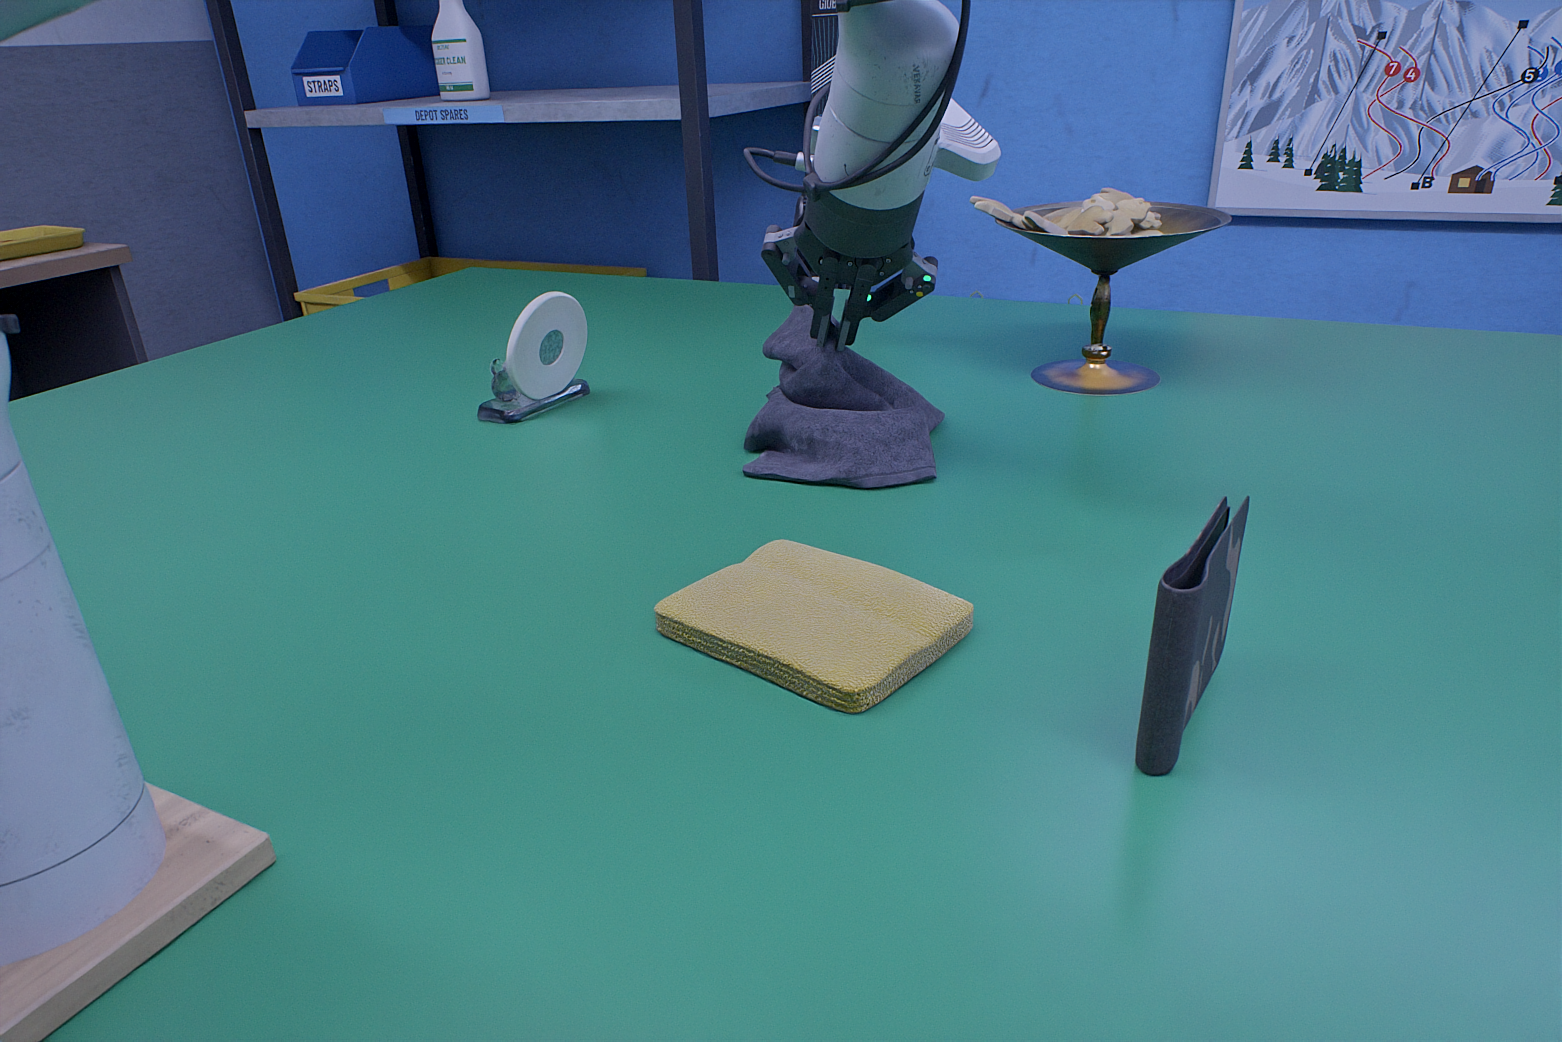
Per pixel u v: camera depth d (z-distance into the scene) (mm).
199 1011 389
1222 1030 359
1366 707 519
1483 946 385
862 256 709
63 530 805
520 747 526
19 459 370
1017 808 466
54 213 2264
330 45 2036
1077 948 394
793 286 780
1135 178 1660
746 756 510
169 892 422
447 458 903
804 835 458
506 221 2296
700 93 1498
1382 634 578
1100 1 1584
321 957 409
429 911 428
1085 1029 362
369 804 492
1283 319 1167
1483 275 1495
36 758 376
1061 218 940
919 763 498
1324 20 1446
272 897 440
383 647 621
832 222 693
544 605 658
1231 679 547
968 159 679
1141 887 420
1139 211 909
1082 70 1634
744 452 879
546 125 2146
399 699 570
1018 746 506
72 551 769
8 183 2179
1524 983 370
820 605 602
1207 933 397
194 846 446
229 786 509
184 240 2522
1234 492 757
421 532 767
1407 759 482
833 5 1650
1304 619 596
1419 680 537
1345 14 1432
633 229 2148
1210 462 809
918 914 413
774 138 1922
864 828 460
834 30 1661
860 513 757
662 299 1410
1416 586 623
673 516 769
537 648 611
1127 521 723
